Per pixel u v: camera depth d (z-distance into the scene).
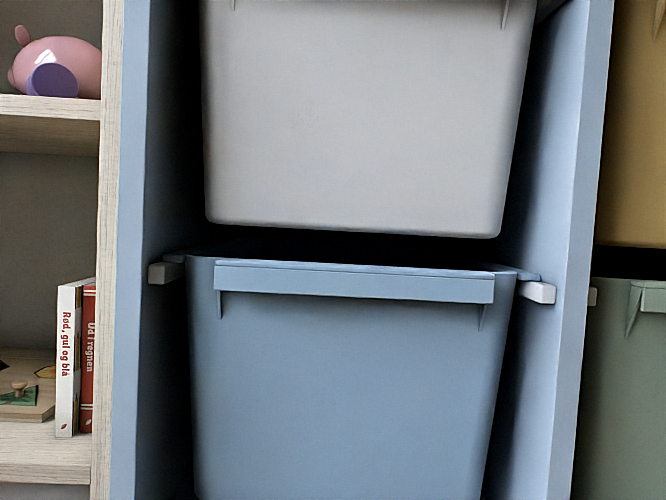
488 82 0.358
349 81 0.354
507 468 0.417
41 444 0.457
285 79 0.352
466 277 0.345
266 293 0.358
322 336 0.363
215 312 0.358
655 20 0.355
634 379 0.376
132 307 0.328
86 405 0.483
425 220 0.369
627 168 0.370
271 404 0.368
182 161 0.408
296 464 0.375
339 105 0.356
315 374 0.367
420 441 0.376
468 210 0.369
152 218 0.341
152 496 0.376
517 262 0.419
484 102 0.359
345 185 0.363
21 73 0.525
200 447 0.374
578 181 0.334
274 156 0.359
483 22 0.352
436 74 0.356
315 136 0.358
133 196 0.323
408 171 0.364
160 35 0.337
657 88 0.362
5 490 0.453
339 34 0.350
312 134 0.358
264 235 0.786
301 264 0.341
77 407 0.481
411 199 0.366
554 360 0.347
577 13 0.341
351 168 0.362
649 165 0.369
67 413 0.471
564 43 0.357
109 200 0.411
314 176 0.362
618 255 0.774
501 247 0.457
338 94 0.355
